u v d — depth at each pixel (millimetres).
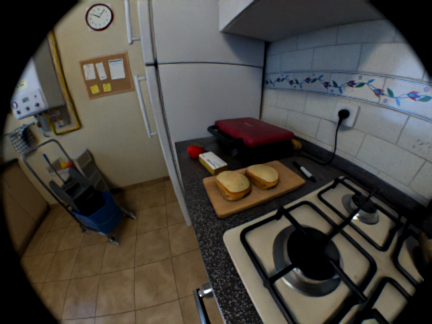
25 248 695
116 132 1257
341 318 106
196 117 705
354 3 160
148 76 504
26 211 815
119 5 633
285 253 217
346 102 381
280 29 419
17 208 709
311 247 197
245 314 145
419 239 137
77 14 512
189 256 986
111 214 995
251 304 156
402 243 167
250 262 208
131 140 1376
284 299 153
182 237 1132
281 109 702
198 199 349
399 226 188
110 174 1455
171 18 398
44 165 990
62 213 1208
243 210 313
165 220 1283
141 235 1119
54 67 651
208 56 553
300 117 601
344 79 357
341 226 209
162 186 1744
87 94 926
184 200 1000
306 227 235
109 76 943
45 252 758
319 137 534
